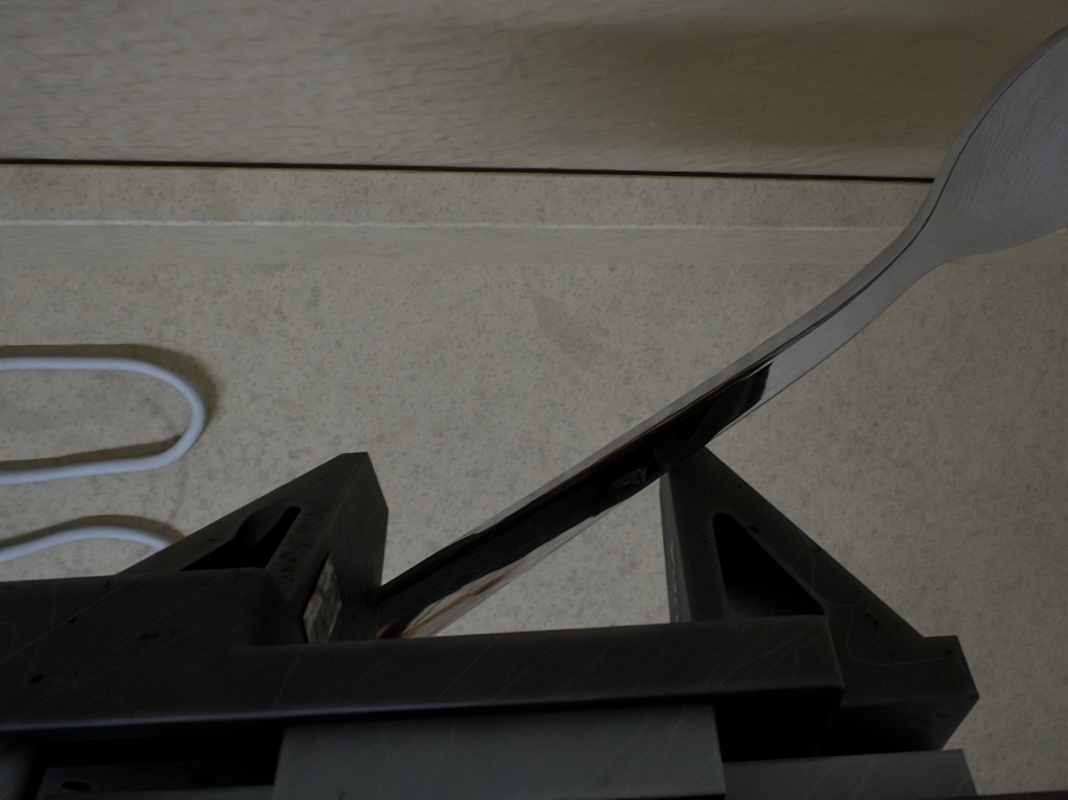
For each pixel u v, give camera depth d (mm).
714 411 120
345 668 81
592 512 128
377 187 296
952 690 100
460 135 264
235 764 87
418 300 400
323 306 392
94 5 165
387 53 195
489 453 409
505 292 408
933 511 457
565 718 79
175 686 81
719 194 320
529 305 411
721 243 357
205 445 384
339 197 293
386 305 398
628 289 420
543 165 306
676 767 75
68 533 368
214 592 87
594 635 81
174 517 382
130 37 181
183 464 382
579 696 77
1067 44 101
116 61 195
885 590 453
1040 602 472
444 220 301
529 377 412
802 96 234
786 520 119
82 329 372
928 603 458
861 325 115
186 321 381
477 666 80
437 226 301
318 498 119
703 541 117
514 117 247
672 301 425
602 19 179
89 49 187
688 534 118
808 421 441
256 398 388
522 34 186
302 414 392
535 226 307
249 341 386
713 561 115
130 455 378
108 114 233
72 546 374
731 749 88
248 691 80
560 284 413
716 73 214
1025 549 469
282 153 280
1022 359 465
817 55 203
